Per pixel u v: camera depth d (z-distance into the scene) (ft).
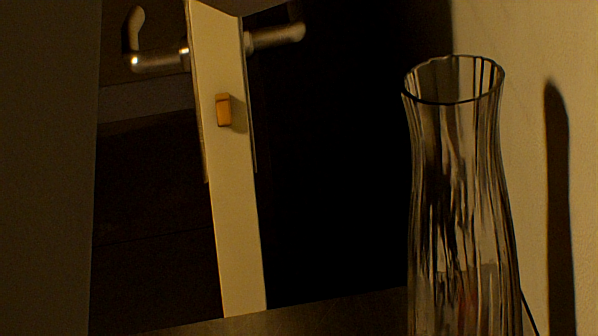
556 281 3.170
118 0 12.668
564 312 3.120
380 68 6.762
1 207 0.366
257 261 3.999
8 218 0.367
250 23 7.103
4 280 0.364
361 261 7.621
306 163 7.416
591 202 2.763
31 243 0.373
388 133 6.691
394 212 6.793
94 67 0.400
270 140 7.358
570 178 2.923
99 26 0.404
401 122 6.065
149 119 12.914
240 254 3.986
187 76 12.897
